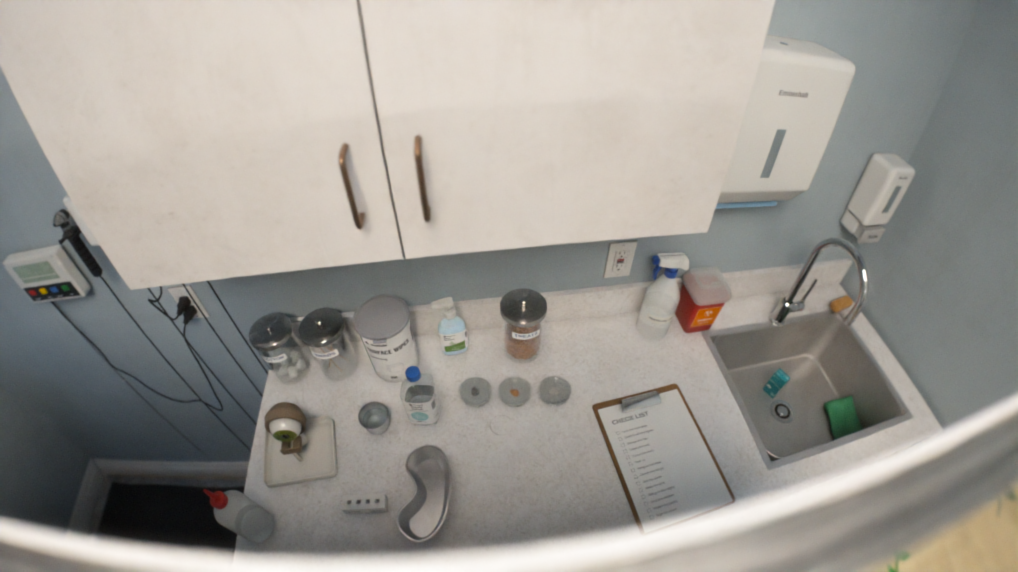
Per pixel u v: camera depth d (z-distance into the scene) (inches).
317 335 36.79
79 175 16.20
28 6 10.52
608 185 21.77
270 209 19.84
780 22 27.02
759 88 25.58
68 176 16.06
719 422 37.32
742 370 49.81
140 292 36.27
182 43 13.72
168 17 12.88
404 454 35.72
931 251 36.21
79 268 32.83
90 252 29.82
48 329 37.37
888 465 4.95
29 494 44.18
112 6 11.87
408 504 31.22
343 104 16.98
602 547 4.61
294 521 30.91
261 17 13.86
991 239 28.77
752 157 29.49
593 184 21.61
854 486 4.87
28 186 25.98
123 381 45.51
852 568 4.04
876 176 36.14
